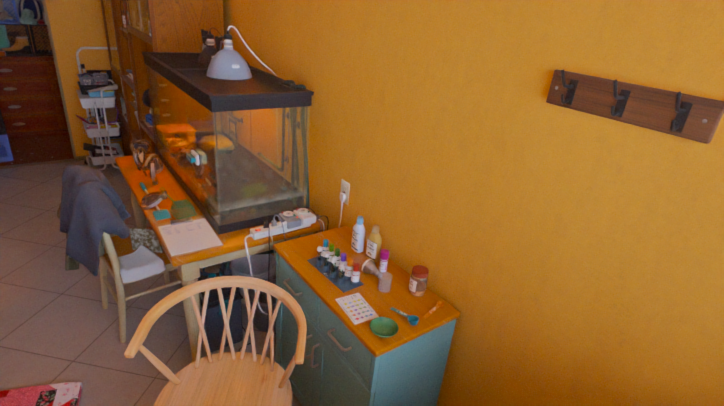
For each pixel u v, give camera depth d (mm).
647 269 1071
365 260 1865
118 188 4067
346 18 1871
